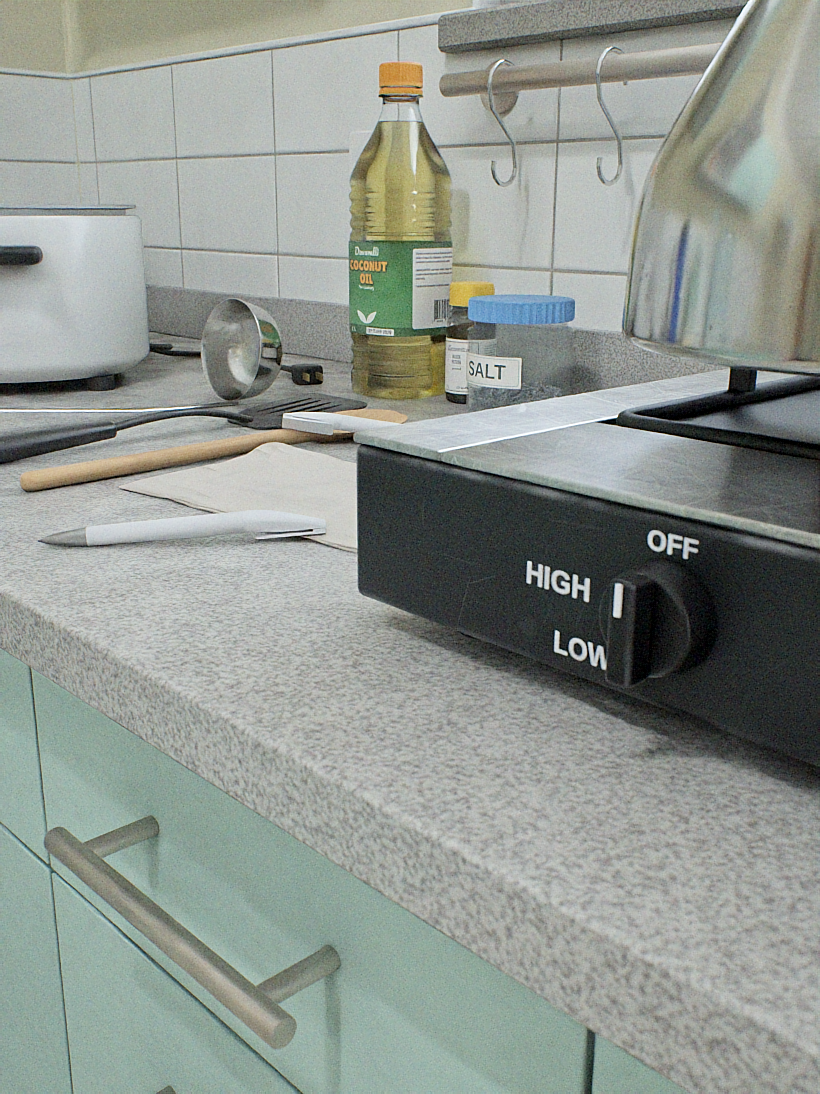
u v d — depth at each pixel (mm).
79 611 457
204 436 805
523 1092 354
